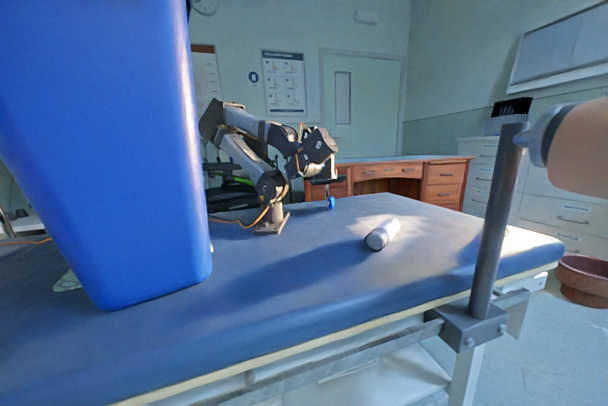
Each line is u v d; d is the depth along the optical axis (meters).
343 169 1.756
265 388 0.285
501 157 0.298
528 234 0.521
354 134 3.222
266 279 0.388
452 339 0.366
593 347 0.966
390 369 0.664
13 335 0.289
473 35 2.305
